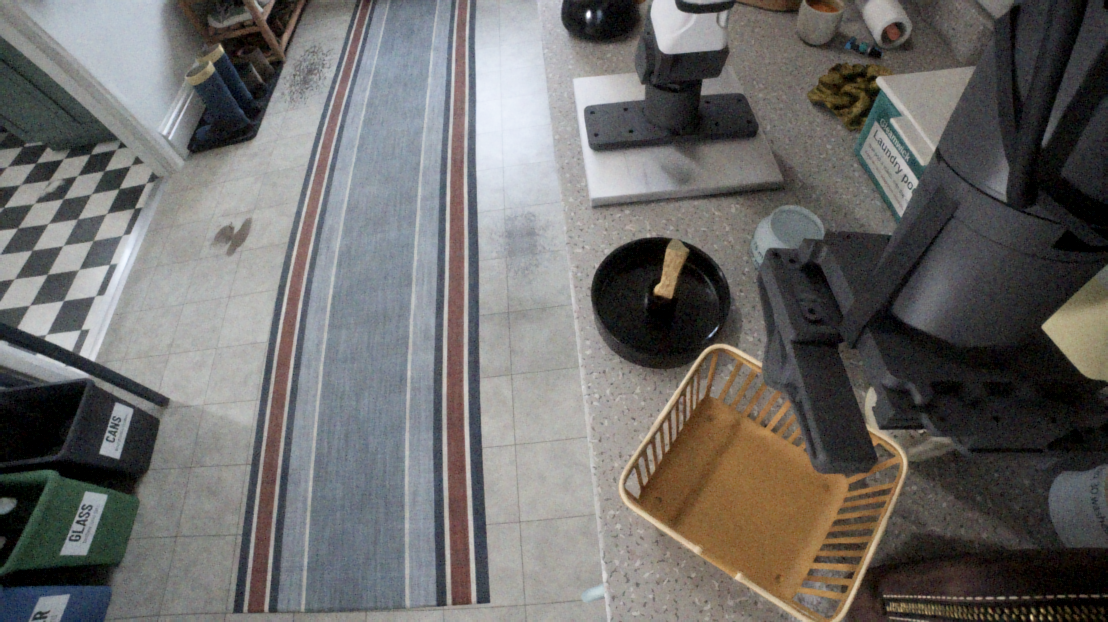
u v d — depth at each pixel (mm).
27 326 1710
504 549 1224
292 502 1313
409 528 1261
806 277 208
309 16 2617
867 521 380
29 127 2088
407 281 1635
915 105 462
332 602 1180
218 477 1366
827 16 629
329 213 1819
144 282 1763
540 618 1138
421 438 1378
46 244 1925
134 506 1320
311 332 1575
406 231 1738
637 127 583
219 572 1233
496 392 1430
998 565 210
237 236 1822
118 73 1777
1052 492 367
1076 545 342
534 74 2109
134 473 1362
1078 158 106
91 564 1204
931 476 390
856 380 439
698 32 421
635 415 445
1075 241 122
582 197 569
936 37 678
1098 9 95
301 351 1545
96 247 1883
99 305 1726
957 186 132
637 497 411
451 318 1554
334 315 1598
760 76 652
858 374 442
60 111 2027
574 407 1390
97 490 1213
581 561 1195
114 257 1843
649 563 384
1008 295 132
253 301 1663
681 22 409
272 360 1538
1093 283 227
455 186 1818
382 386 1463
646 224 543
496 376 1454
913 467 396
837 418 167
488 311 1559
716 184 545
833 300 201
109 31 1754
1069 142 105
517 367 1461
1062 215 111
